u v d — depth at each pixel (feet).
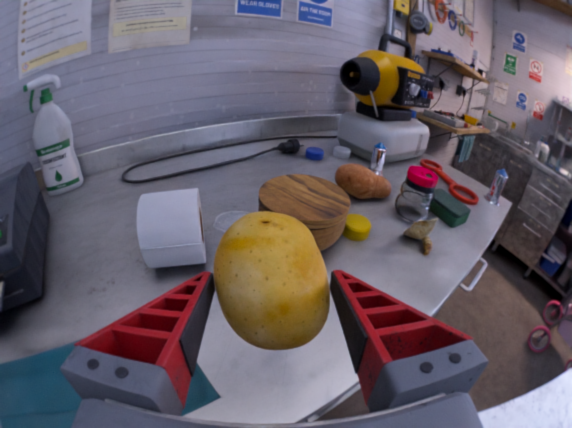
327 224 1.027
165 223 0.872
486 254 5.453
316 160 2.113
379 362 0.212
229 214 1.402
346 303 0.332
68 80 1.337
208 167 1.868
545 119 4.018
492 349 3.139
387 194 1.587
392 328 0.256
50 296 0.783
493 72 5.064
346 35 2.458
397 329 0.253
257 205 1.492
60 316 0.721
